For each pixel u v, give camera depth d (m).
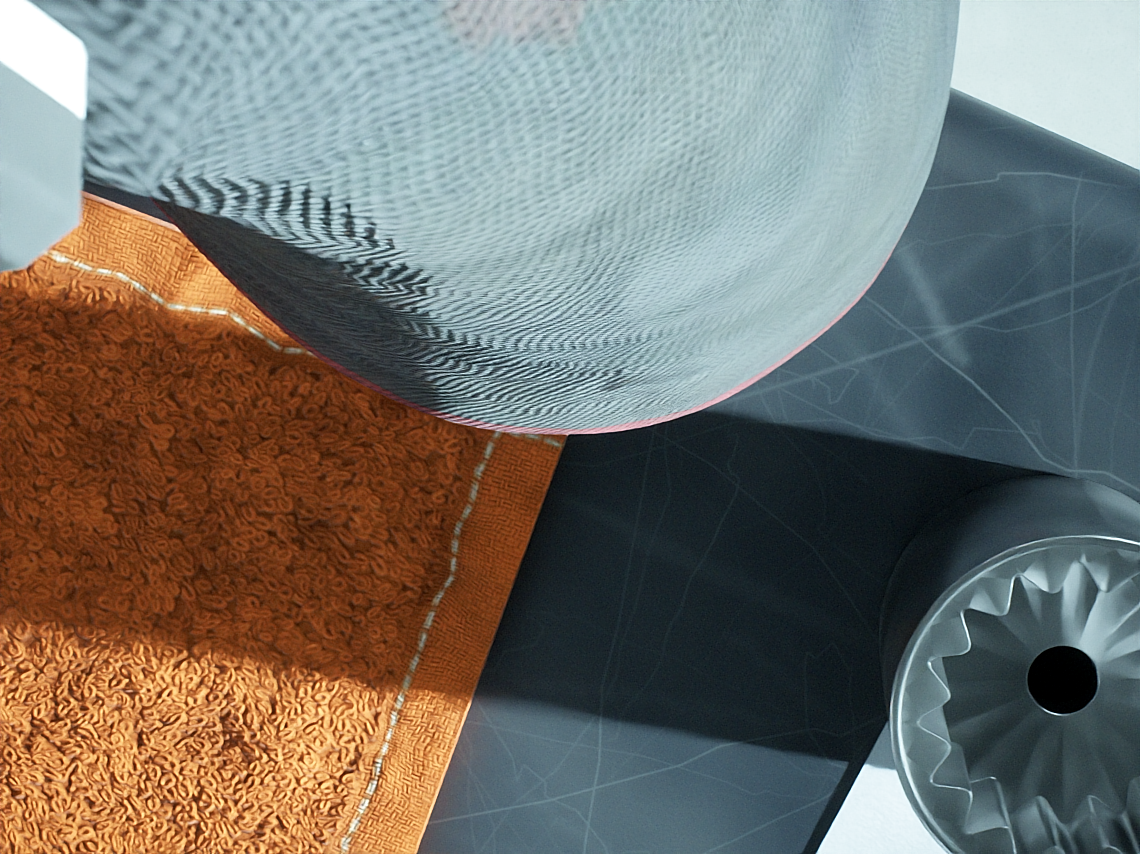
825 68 0.175
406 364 0.225
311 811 0.321
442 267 0.147
